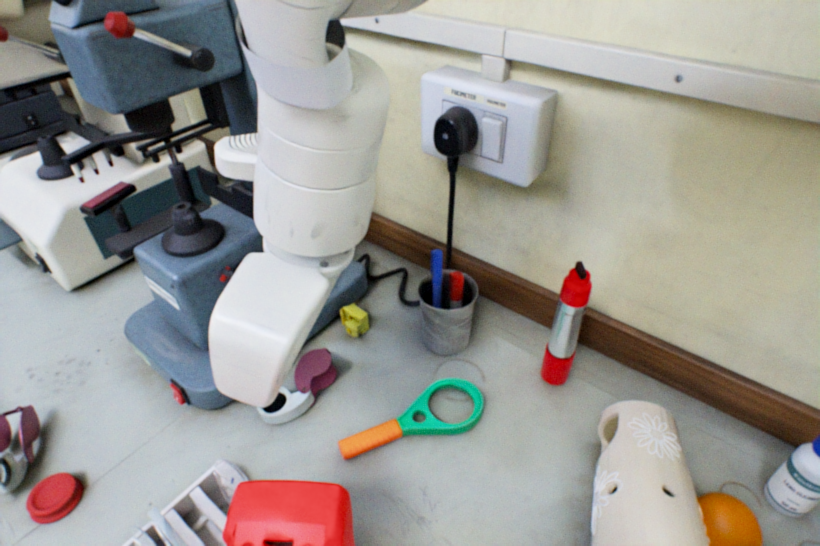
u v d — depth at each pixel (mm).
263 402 313
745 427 494
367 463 473
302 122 245
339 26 245
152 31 375
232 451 484
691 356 502
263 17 205
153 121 411
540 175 516
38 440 497
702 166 413
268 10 200
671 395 525
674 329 509
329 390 539
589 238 518
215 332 288
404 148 619
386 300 646
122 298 658
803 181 373
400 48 545
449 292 584
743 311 454
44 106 1013
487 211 587
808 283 407
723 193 413
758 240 414
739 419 498
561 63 426
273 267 316
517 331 600
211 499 443
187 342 540
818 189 370
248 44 239
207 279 488
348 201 289
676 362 511
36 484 462
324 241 302
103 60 356
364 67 260
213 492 448
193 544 397
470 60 498
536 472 462
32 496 439
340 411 518
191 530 406
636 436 413
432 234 668
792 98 339
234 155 331
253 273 310
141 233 517
